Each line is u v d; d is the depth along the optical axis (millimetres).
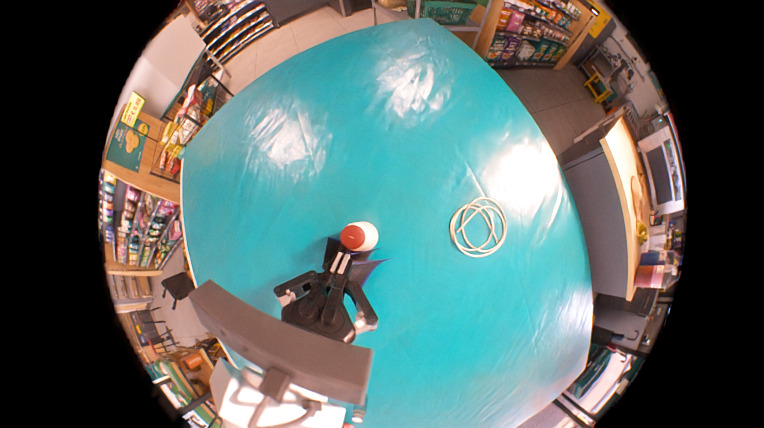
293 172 405
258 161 412
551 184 395
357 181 399
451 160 404
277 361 53
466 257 374
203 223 390
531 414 254
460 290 364
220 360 68
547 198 390
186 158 431
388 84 437
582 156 370
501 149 408
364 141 412
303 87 444
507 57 1113
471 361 335
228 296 75
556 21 541
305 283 191
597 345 537
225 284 365
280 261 376
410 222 386
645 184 222
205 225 389
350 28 1422
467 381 324
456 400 312
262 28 1429
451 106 425
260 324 68
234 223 389
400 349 346
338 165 405
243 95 456
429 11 647
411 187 396
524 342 335
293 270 373
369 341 350
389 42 470
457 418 294
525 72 1323
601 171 306
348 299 365
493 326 348
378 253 378
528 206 388
